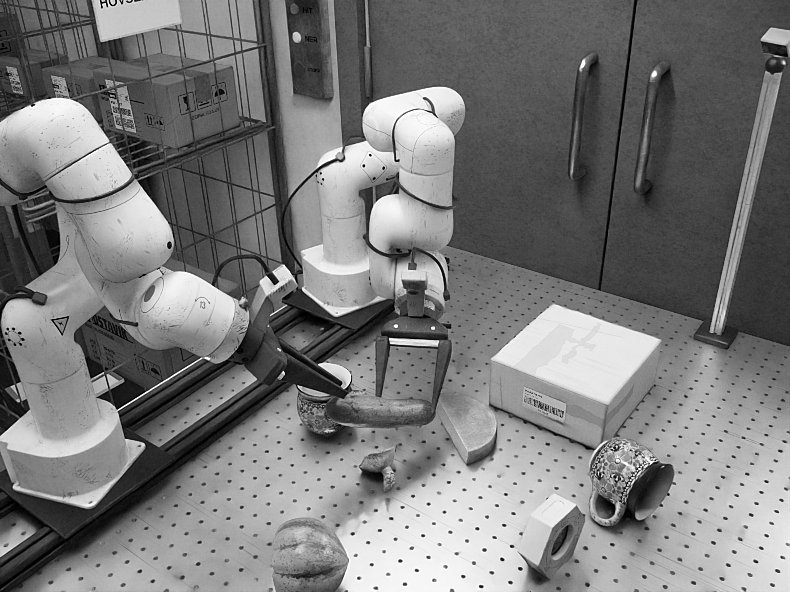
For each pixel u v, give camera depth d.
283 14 1.998
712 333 1.358
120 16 1.646
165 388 1.243
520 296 1.511
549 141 1.695
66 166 0.773
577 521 0.938
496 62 1.692
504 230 1.870
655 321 1.419
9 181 0.807
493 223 1.881
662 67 1.449
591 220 1.715
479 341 1.380
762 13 1.341
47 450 0.993
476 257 1.657
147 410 1.200
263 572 0.954
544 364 1.160
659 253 1.650
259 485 1.085
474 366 1.315
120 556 0.982
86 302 0.972
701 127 1.486
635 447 1.002
